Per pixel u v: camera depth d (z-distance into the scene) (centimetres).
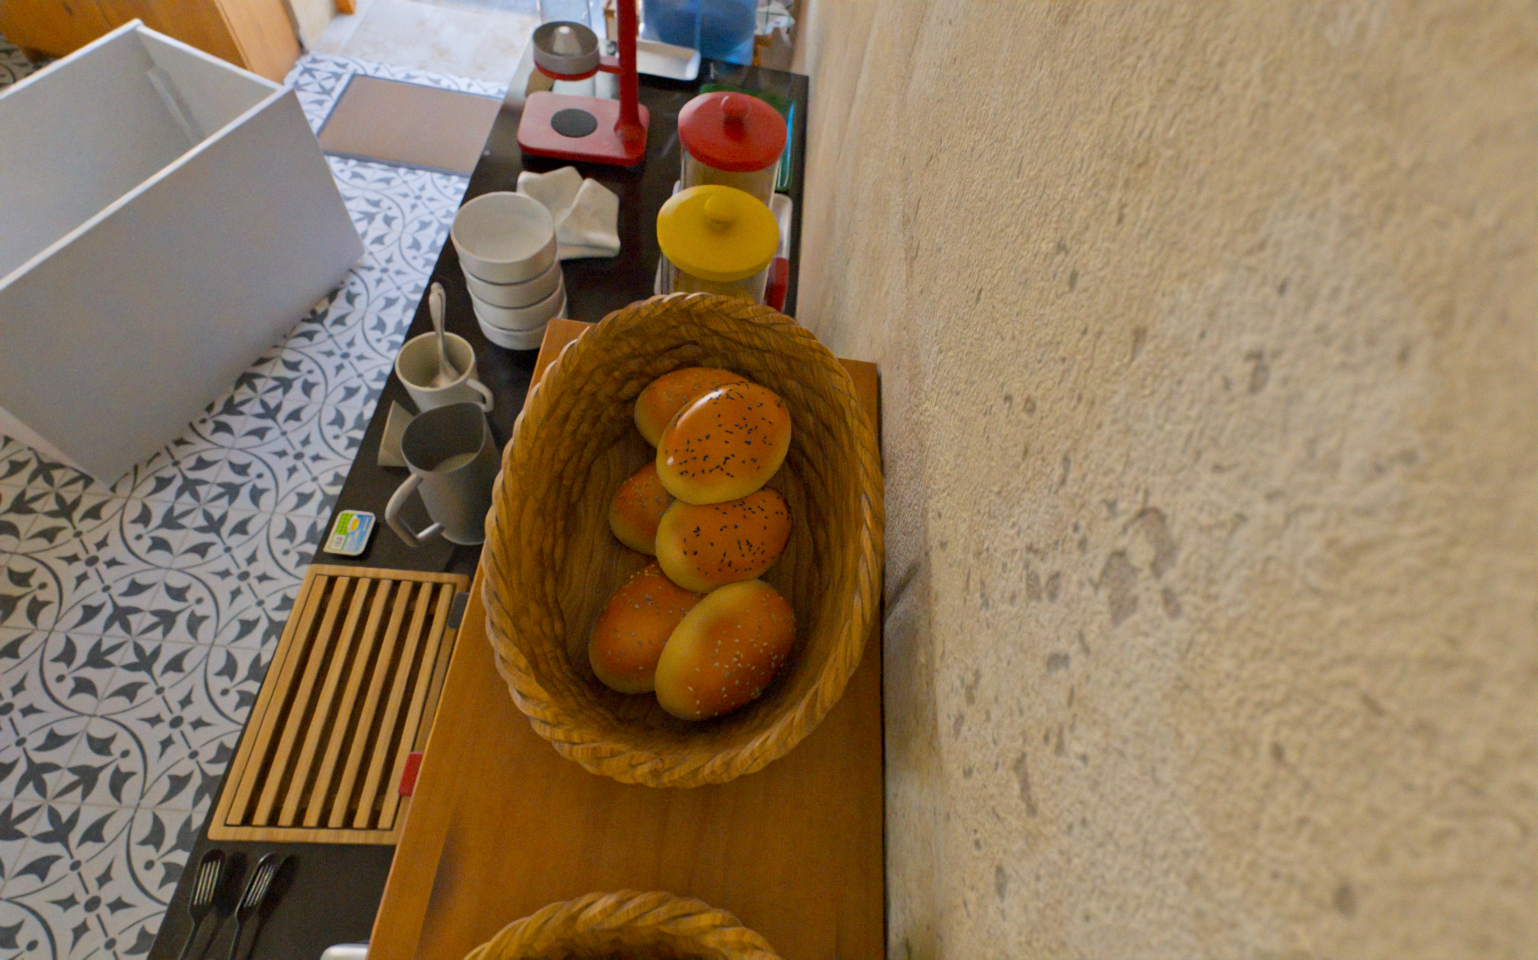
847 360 55.0
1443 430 12.4
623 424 47.6
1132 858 18.9
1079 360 25.1
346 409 203.0
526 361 115.7
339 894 78.2
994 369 32.7
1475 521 11.7
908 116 57.5
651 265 129.9
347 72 271.8
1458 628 11.7
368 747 85.0
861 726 41.7
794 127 152.2
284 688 84.4
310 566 91.9
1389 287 13.6
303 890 77.9
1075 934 21.0
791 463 48.2
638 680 37.9
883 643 44.8
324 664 88.7
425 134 260.4
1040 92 31.4
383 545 97.7
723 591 38.8
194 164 166.9
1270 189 17.0
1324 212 15.4
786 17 195.3
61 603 167.7
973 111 40.6
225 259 184.1
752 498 40.3
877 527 38.4
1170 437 19.6
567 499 43.6
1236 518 16.8
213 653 167.3
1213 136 19.4
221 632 169.8
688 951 30.0
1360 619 13.4
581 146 138.2
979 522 32.2
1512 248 11.5
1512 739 10.7
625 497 42.7
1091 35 27.3
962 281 38.8
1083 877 21.0
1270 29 17.8
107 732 156.5
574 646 40.8
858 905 37.2
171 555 176.6
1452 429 12.2
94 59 179.3
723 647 36.4
